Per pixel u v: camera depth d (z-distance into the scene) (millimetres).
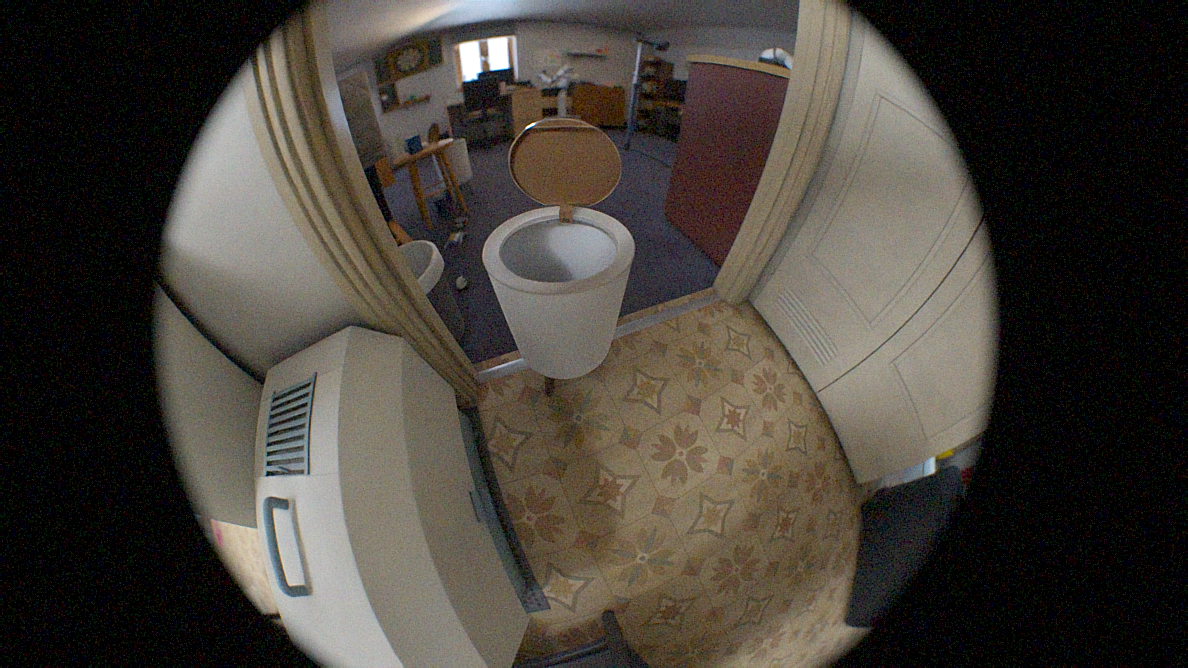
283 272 155
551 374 502
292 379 191
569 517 437
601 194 385
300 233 138
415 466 225
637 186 1442
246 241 86
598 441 548
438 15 718
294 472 122
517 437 551
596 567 360
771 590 223
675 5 755
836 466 399
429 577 128
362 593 64
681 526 407
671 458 514
